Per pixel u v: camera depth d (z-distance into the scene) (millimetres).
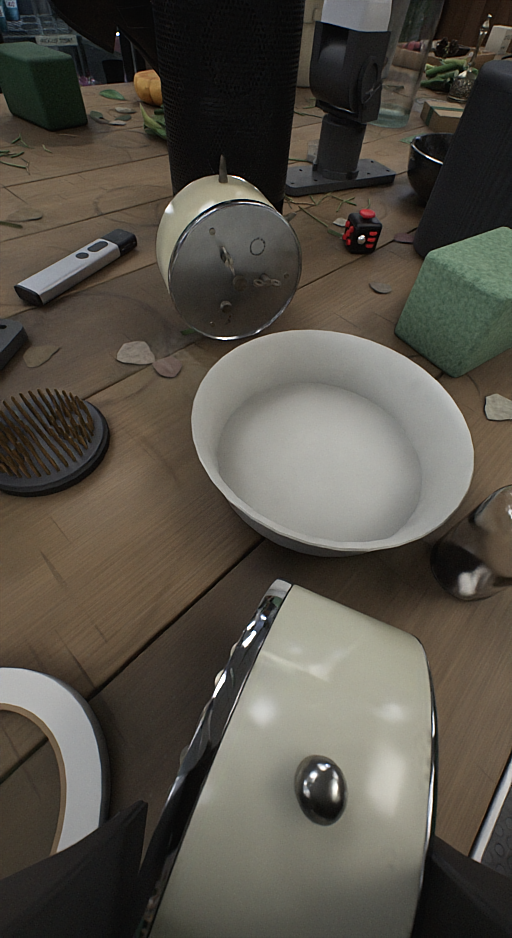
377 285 395
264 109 309
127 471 239
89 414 238
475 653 193
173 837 73
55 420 244
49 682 160
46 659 176
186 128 315
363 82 439
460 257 280
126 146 577
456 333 293
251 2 262
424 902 67
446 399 241
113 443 250
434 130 763
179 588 199
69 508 221
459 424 229
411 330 326
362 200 530
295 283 298
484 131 340
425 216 422
